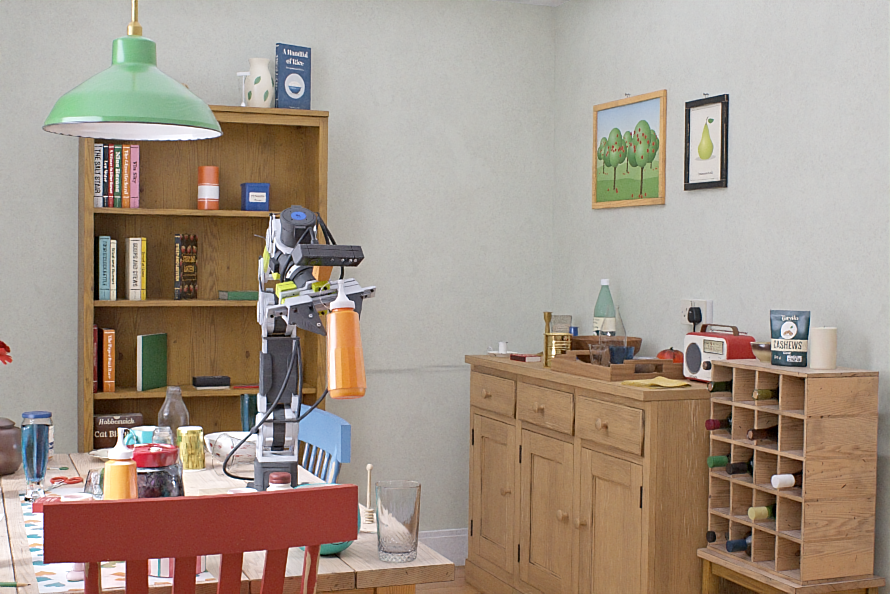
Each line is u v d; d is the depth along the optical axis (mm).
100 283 4294
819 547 3179
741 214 3910
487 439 4655
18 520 2296
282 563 1857
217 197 4495
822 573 3185
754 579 3346
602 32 4762
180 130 2706
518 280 5120
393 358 4936
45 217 4443
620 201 4602
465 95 5008
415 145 4939
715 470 3561
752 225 3855
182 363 4604
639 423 3560
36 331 4446
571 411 3963
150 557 1765
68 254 4477
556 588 4089
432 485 5014
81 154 4331
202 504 1789
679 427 3561
